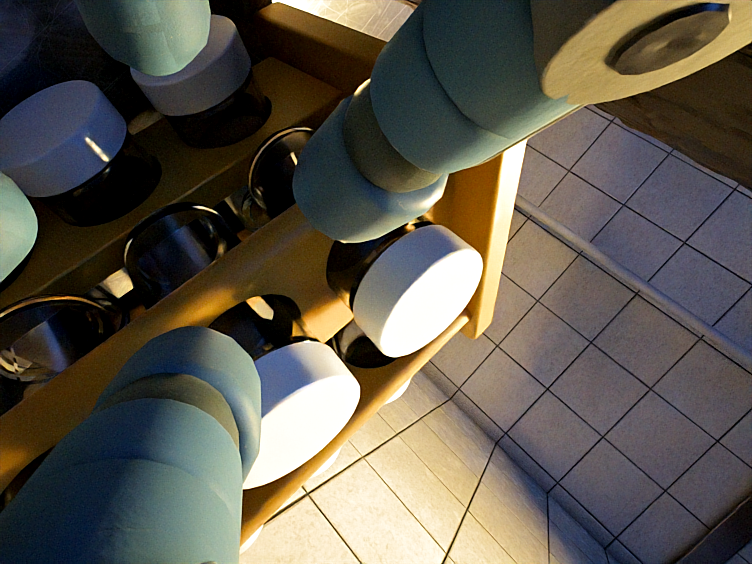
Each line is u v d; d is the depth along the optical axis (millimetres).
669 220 1022
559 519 946
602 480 1010
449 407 1089
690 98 108
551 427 1065
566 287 1090
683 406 968
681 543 940
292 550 385
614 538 990
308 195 82
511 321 1131
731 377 942
